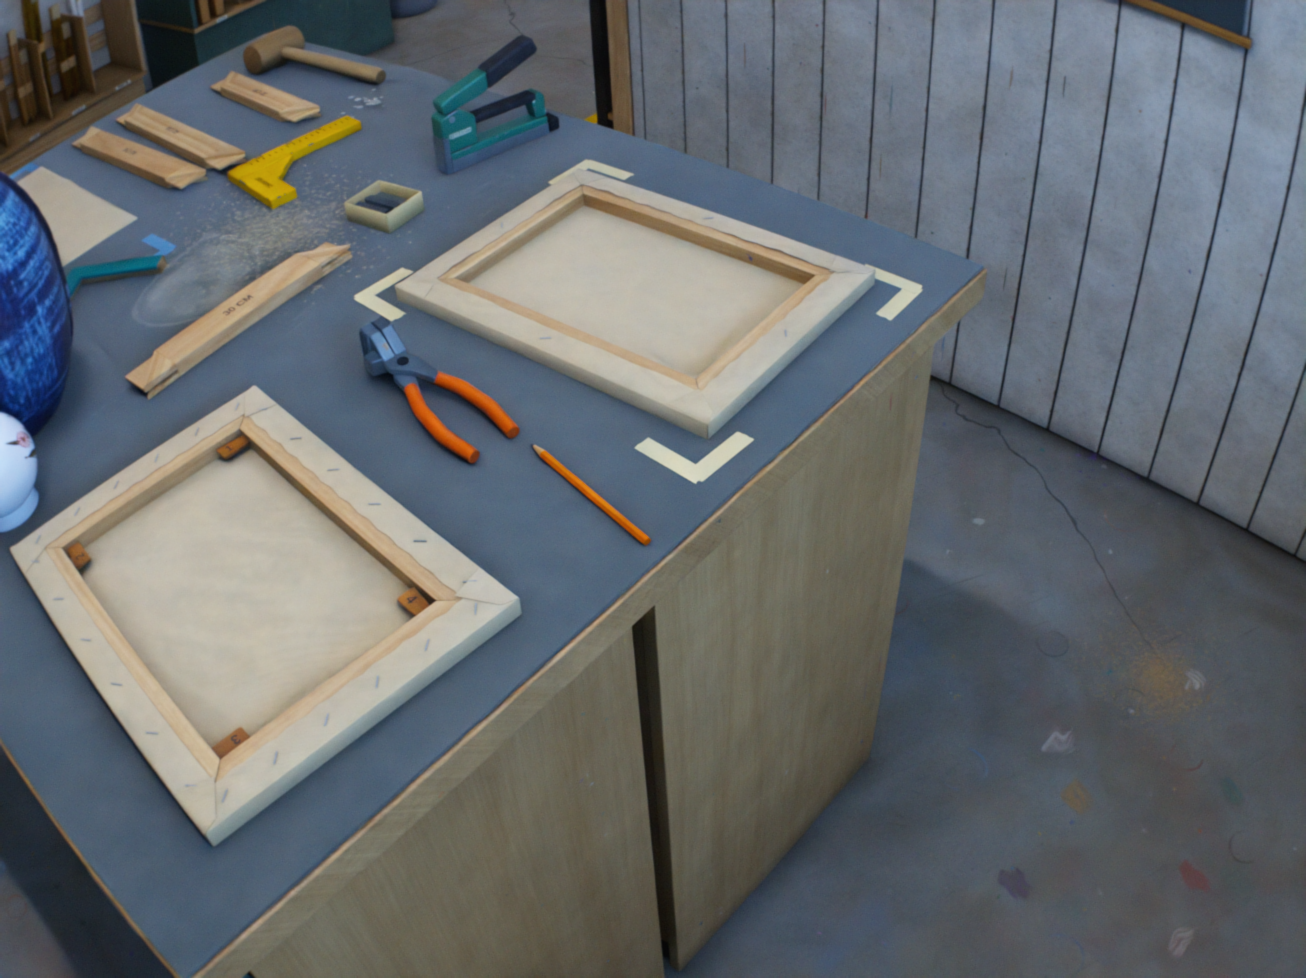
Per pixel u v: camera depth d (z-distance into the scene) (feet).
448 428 3.493
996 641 6.582
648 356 3.700
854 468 4.115
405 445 3.445
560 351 3.641
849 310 3.858
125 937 5.273
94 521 3.175
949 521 7.280
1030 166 6.737
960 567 7.000
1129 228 6.508
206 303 4.072
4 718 2.719
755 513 3.635
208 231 4.467
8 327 3.162
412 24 13.944
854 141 7.530
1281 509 6.808
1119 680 6.328
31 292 3.221
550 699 2.935
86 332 4.005
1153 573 6.893
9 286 3.119
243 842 2.485
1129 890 5.369
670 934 4.971
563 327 3.736
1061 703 6.243
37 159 5.306
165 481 3.313
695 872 4.719
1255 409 6.567
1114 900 5.338
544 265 4.104
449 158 4.608
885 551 4.774
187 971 2.233
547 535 3.161
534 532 3.171
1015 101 6.528
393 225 4.329
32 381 3.347
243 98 5.368
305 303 4.022
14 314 3.167
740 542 3.641
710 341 3.746
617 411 3.519
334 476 3.268
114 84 11.159
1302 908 5.124
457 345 3.790
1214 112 5.647
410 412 3.554
